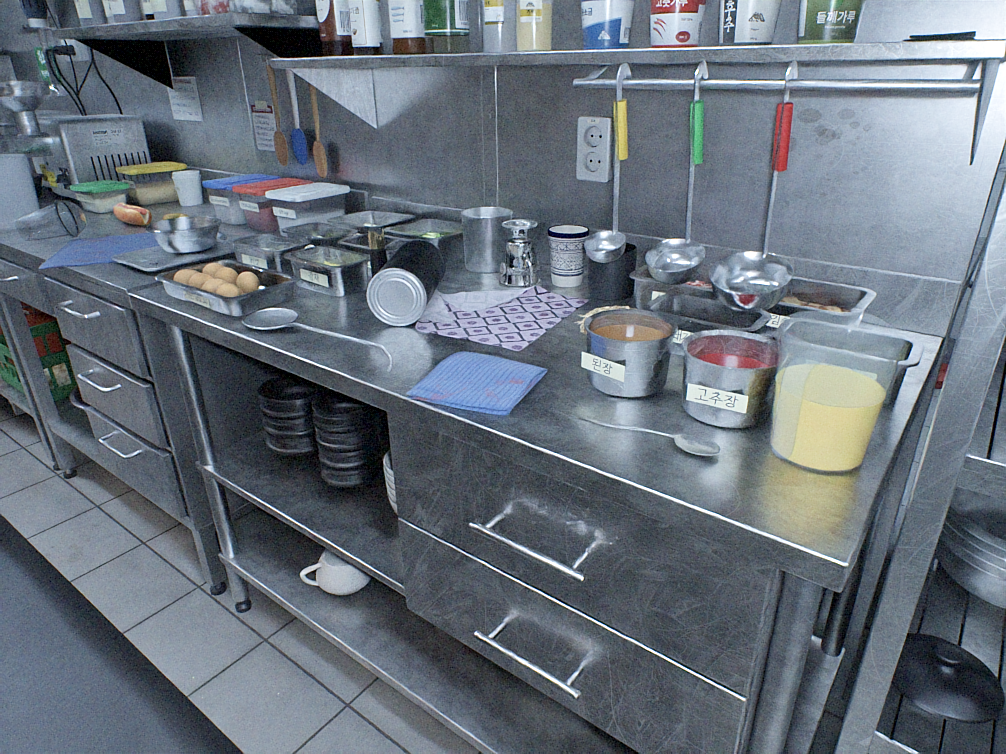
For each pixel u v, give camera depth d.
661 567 0.727
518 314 1.168
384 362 0.989
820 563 0.595
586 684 0.878
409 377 0.940
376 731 1.372
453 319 1.149
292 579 1.533
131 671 1.511
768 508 0.654
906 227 1.043
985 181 0.961
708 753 0.783
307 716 1.406
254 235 1.468
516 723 1.191
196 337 1.501
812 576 0.605
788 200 1.135
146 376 1.451
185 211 2.059
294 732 1.372
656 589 0.743
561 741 1.158
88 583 1.779
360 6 1.309
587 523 0.773
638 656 0.798
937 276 1.040
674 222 1.273
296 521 1.304
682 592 0.721
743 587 0.670
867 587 1.290
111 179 2.194
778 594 0.698
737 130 1.146
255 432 1.693
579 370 0.954
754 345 0.842
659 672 0.786
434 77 1.502
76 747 1.343
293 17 1.501
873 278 1.082
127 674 1.504
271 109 1.888
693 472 0.713
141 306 1.294
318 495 1.382
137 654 1.555
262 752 1.333
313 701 1.439
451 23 1.195
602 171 1.289
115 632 1.617
